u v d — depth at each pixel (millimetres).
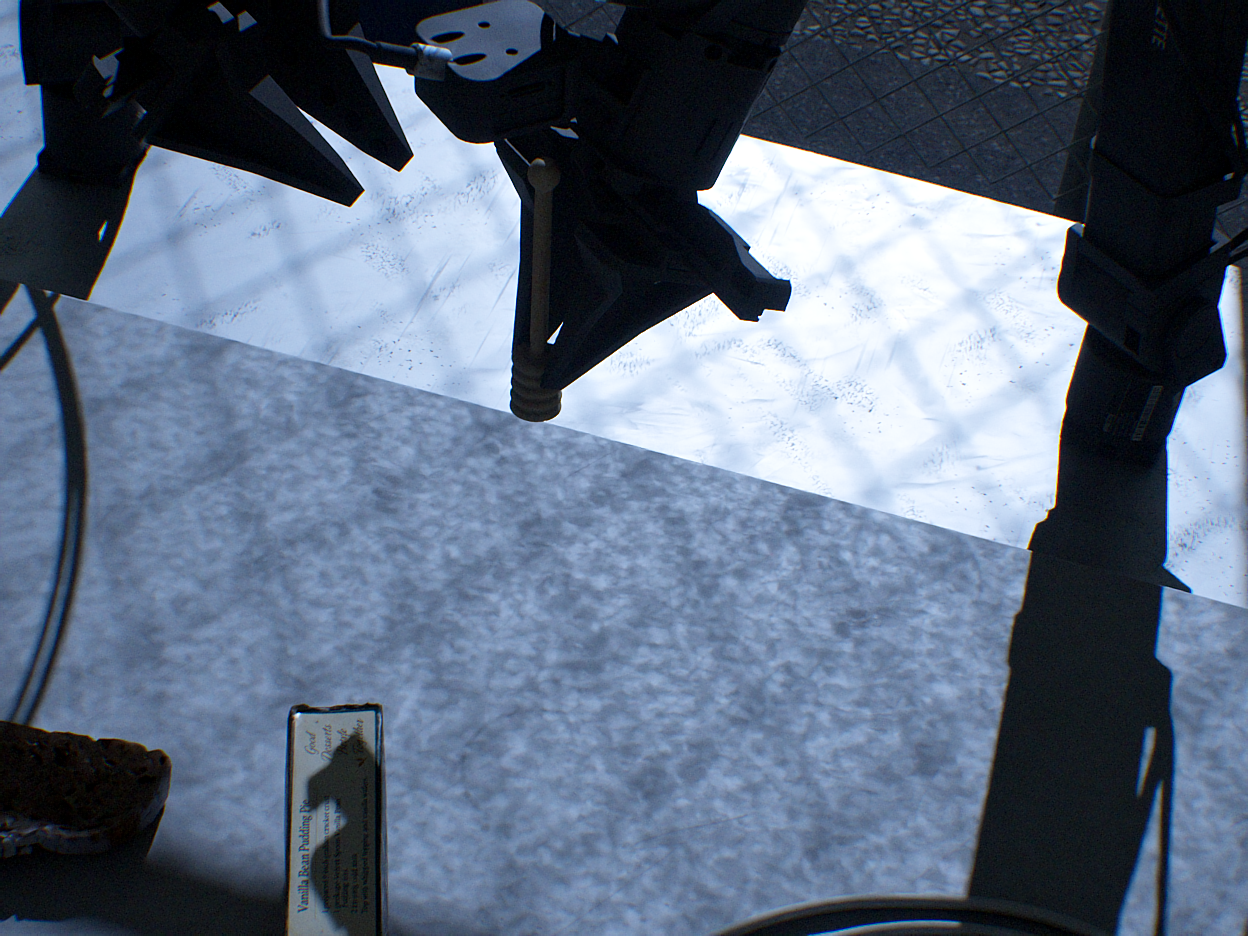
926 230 1301
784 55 2776
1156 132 991
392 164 843
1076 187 2499
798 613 974
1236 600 1089
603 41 772
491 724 909
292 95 856
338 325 1184
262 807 865
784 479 1125
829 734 922
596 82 747
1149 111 988
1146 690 957
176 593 947
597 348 824
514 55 722
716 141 772
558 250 827
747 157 1340
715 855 869
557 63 719
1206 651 979
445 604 958
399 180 1289
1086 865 881
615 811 881
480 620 953
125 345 1067
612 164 763
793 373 1189
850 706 935
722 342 1203
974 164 2631
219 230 1237
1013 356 1219
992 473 1144
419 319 1194
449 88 719
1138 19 961
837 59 2781
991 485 1137
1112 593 1002
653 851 868
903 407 1177
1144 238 1039
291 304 1193
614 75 764
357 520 991
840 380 1189
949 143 2660
